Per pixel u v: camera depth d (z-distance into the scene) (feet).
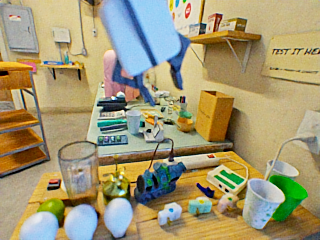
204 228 1.358
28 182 4.779
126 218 1.058
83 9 8.576
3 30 7.993
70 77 9.598
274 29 2.018
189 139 2.703
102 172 1.904
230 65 2.758
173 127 3.122
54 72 9.255
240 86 2.570
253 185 1.466
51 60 9.017
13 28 7.808
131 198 1.589
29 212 1.380
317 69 1.607
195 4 3.674
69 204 1.479
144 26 0.732
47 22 8.356
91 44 9.274
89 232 1.005
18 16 7.698
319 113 1.491
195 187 1.786
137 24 0.697
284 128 1.953
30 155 5.640
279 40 1.946
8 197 4.259
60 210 1.261
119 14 0.681
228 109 2.522
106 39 9.393
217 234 1.319
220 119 2.559
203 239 1.274
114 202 1.093
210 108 2.569
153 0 0.702
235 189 1.683
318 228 1.479
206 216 1.464
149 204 1.539
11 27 7.774
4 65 4.416
